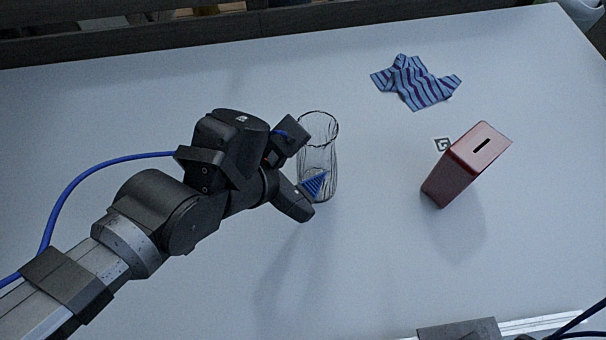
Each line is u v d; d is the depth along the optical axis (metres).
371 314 0.526
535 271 0.551
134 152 0.695
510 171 0.644
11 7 0.822
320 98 0.752
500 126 0.698
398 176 0.647
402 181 0.641
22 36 1.100
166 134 0.716
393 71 0.774
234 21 0.948
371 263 0.566
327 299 0.540
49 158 0.695
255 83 0.781
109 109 0.756
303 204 0.387
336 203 0.623
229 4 1.245
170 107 0.753
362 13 0.986
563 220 0.592
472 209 0.608
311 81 0.778
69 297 0.183
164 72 0.809
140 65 0.824
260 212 0.619
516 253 0.566
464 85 0.757
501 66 0.782
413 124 0.707
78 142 0.713
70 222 0.621
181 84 0.787
